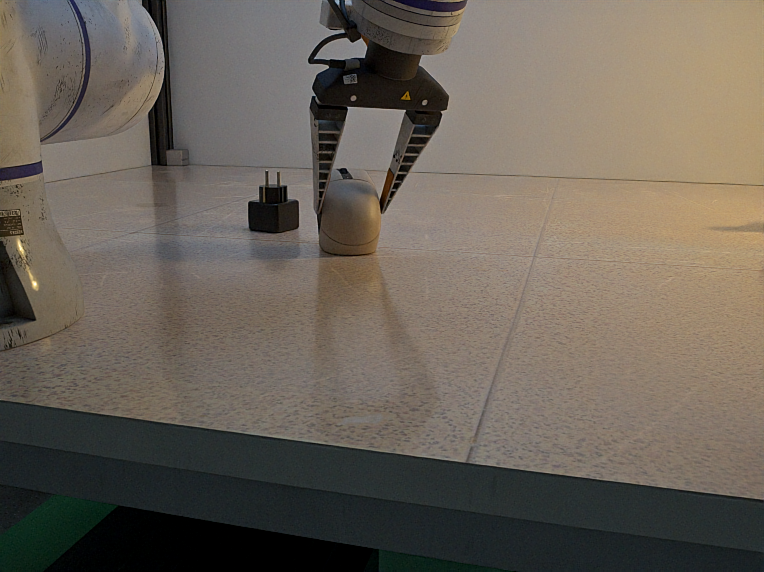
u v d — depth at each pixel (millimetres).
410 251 822
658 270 743
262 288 662
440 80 1587
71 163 1487
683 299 637
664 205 1185
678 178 1509
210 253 804
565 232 943
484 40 1544
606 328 557
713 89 1454
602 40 1486
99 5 642
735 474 342
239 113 1721
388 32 644
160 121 1734
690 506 329
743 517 324
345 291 655
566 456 359
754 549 326
